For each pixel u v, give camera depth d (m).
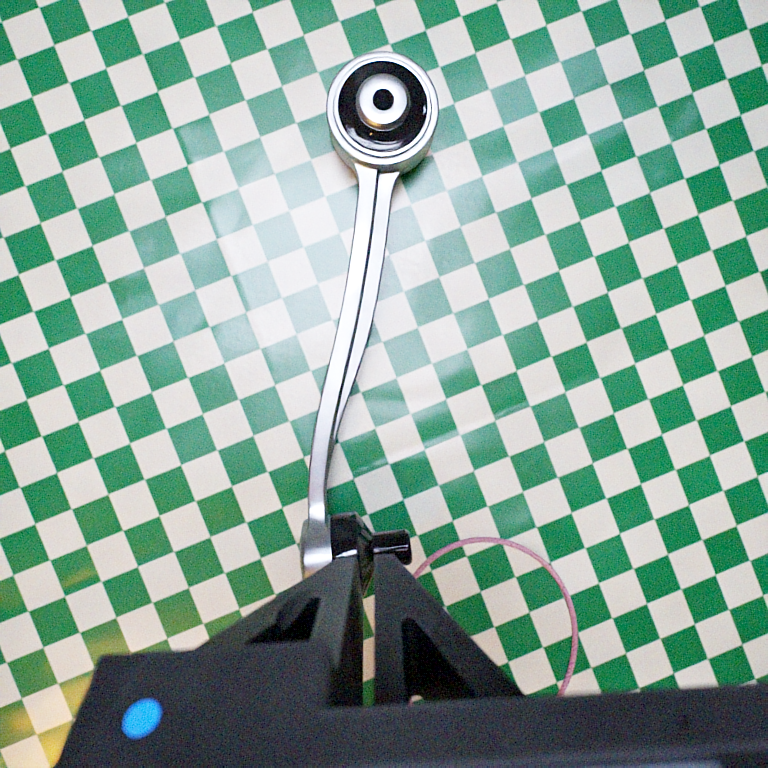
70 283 0.287
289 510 0.292
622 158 0.295
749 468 0.299
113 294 0.287
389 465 0.293
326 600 0.104
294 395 0.291
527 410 0.295
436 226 0.292
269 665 0.076
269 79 0.288
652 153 0.295
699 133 0.296
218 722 0.070
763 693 0.068
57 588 0.289
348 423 0.292
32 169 0.285
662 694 0.069
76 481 0.288
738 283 0.297
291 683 0.073
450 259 0.293
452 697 0.105
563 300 0.295
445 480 0.294
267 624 0.097
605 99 0.294
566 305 0.295
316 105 0.289
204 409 0.290
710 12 0.295
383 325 0.292
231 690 0.073
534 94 0.293
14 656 0.288
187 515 0.290
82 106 0.286
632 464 0.297
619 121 0.294
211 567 0.291
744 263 0.297
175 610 0.291
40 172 0.286
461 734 0.067
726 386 0.298
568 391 0.295
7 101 0.285
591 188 0.294
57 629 0.289
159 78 0.287
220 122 0.288
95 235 0.287
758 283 0.298
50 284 0.286
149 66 0.287
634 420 0.297
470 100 0.292
